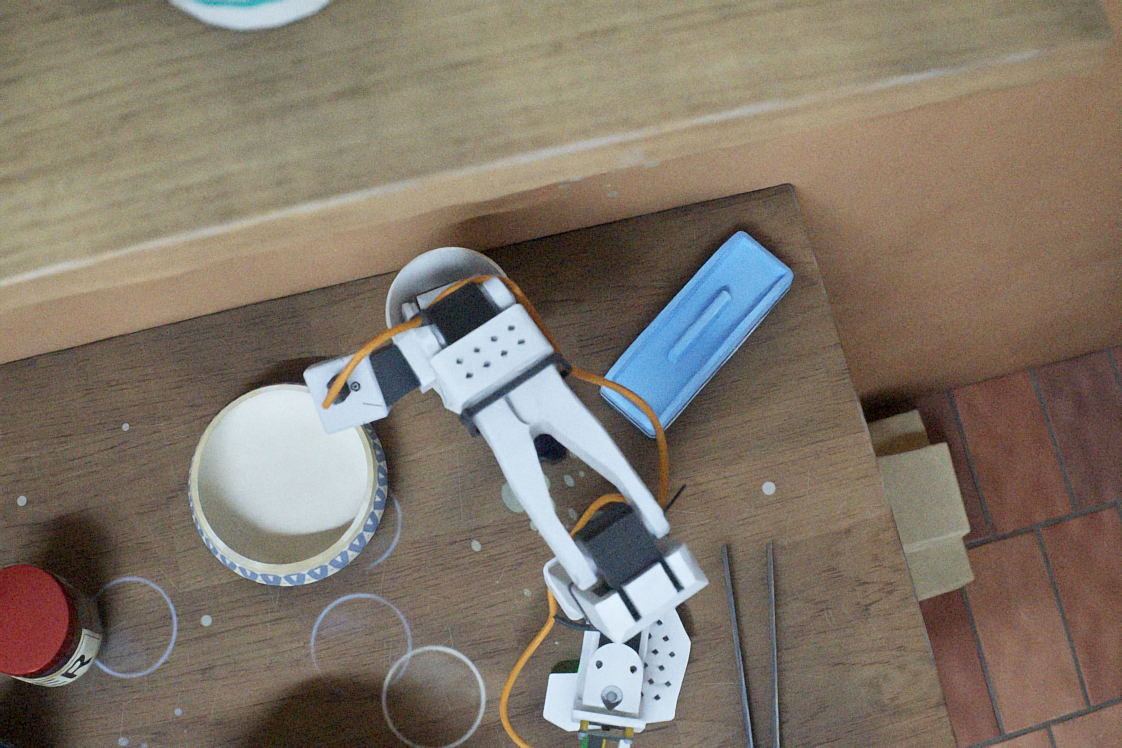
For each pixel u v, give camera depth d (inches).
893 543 34.39
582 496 34.90
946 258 47.44
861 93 15.68
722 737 32.87
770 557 33.80
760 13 15.90
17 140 15.49
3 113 15.61
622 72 15.65
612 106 15.51
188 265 15.71
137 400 35.85
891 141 36.76
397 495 34.96
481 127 15.44
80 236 15.07
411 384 28.01
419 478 35.10
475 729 33.01
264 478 34.91
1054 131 38.71
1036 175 41.79
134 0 16.09
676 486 34.96
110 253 15.01
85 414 35.73
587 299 36.65
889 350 57.20
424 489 35.00
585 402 35.71
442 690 33.33
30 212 15.18
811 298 36.59
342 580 34.25
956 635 62.94
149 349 36.32
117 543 34.58
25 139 15.49
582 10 15.93
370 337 36.36
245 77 15.70
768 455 35.20
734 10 15.92
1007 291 53.23
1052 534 64.44
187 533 34.66
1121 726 61.27
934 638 62.91
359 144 15.39
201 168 15.32
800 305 36.53
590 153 15.54
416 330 26.16
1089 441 65.94
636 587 24.15
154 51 15.84
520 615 33.92
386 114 15.51
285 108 15.55
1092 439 65.97
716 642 33.64
